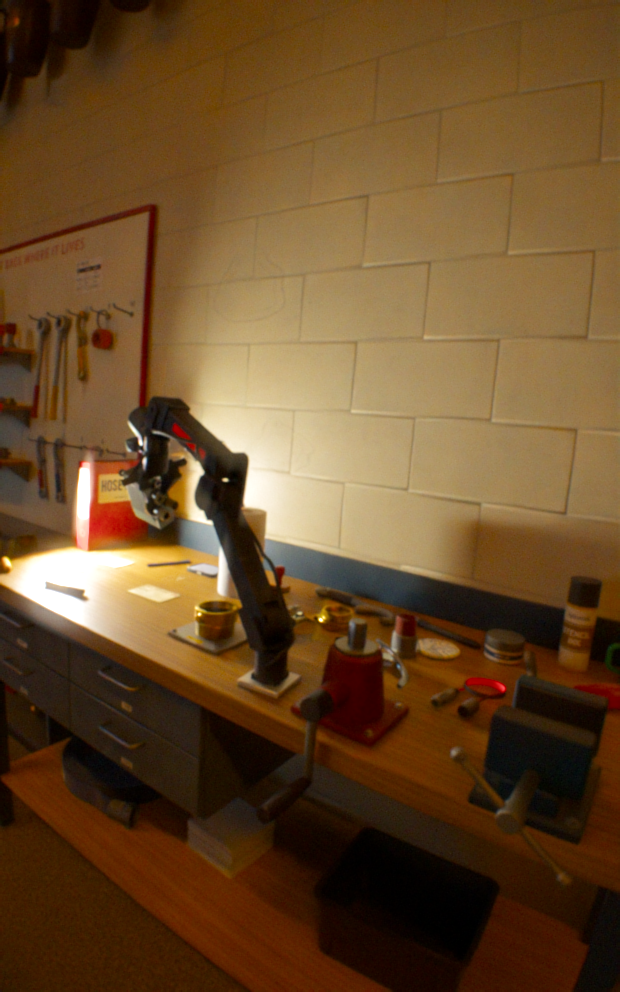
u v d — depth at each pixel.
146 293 2.027
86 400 2.288
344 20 1.498
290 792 0.800
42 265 2.437
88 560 1.729
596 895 1.176
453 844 1.485
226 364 1.850
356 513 1.597
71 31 2.019
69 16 1.985
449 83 1.342
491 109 1.289
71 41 2.089
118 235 2.105
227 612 1.188
